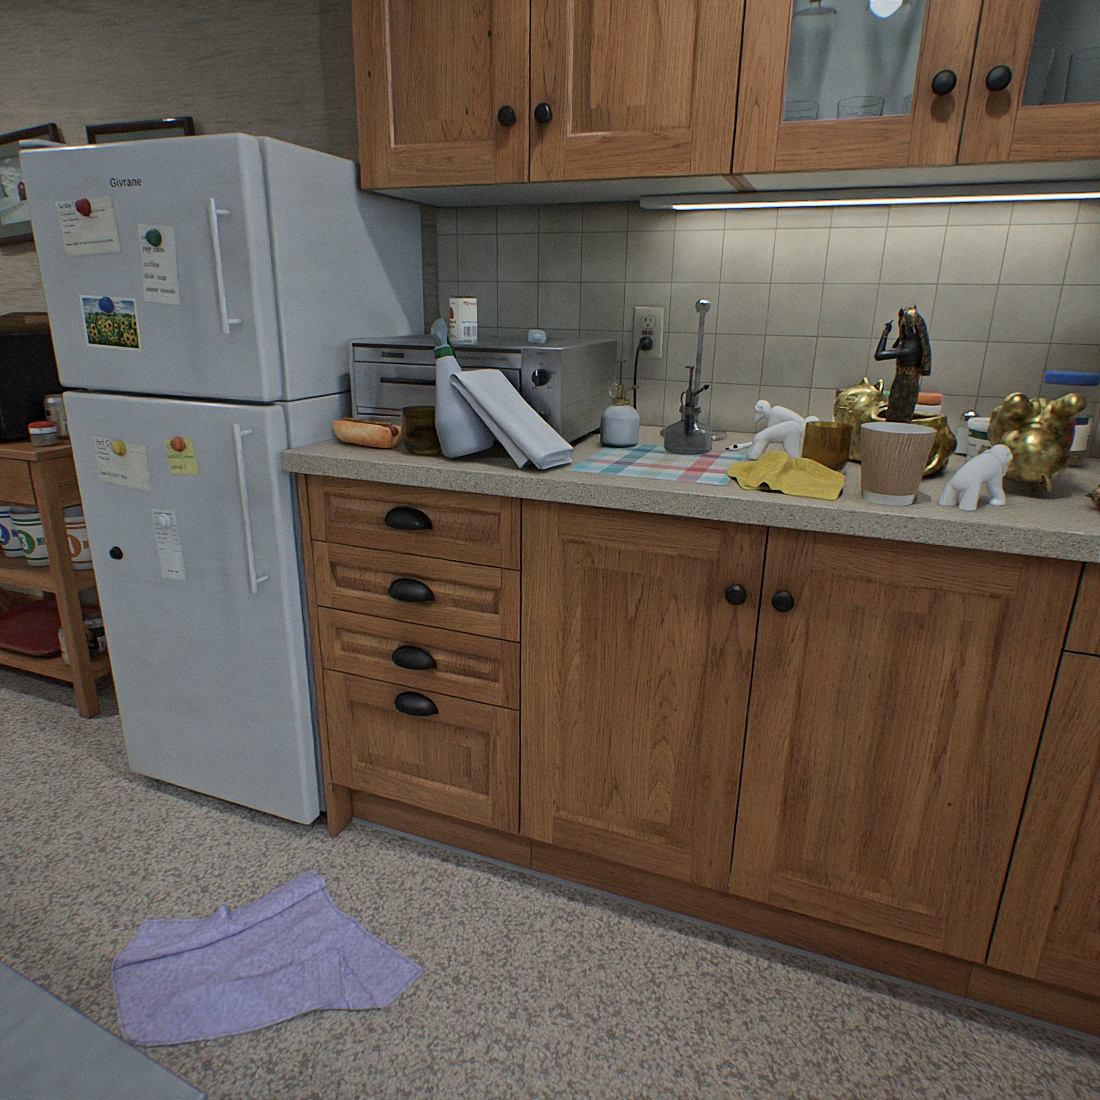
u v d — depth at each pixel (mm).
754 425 1738
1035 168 1225
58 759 2059
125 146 1403
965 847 1230
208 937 1468
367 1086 1217
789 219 1593
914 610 1157
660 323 1745
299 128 1952
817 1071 1252
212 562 1622
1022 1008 1341
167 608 1714
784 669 1257
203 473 1559
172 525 1634
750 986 1406
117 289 1505
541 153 1431
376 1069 1244
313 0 1843
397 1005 1358
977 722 1175
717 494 1182
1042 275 1462
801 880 1358
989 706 1155
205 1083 1218
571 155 1412
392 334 1810
